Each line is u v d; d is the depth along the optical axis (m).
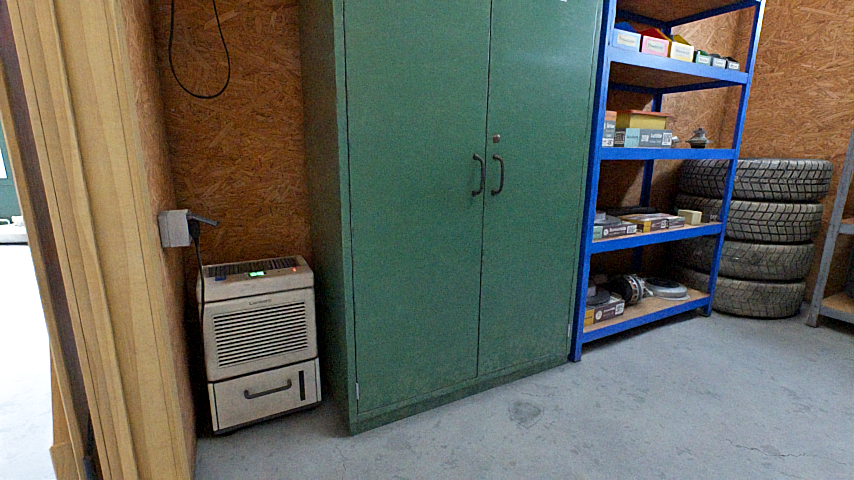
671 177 2.394
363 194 1.024
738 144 1.843
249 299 1.104
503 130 1.194
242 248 1.326
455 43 1.064
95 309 0.667
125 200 0.667
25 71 0.581
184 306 1.157
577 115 1.326
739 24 2.408
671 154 1.619
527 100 1.215
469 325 1.281
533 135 1.253
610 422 1.235
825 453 1.118
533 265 1.365
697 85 1.987
